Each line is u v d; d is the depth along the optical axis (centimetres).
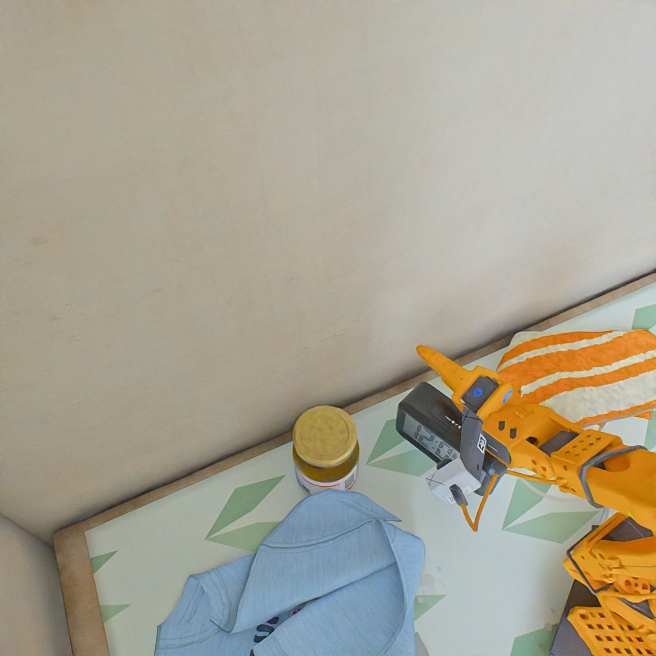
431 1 35.8
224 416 62.5
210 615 57.2
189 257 43.0
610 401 68.7
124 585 59.5
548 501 63.6
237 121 36.2
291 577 56.8
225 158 37.8
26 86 29.3
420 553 57.1
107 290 41.9
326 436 57.7
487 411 52.0
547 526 61.9
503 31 40.1
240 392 60.3
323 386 67.3
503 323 76.1
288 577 56.8
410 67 38.9
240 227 43.0
